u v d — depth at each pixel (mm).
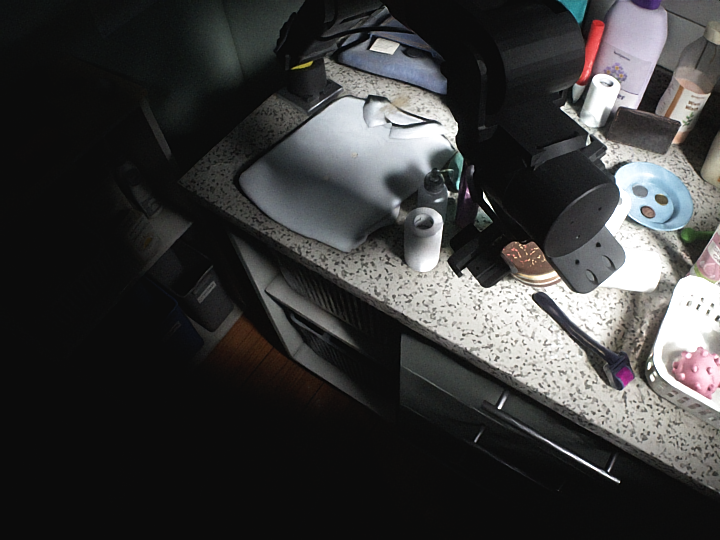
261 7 1215
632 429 504
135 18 1088
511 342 570
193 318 1563
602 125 736
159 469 1382
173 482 1360
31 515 1177
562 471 755
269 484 1347
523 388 556
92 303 1106
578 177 276
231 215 698
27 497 1180
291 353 1396
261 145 762
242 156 753
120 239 1061
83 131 830
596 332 567
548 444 581
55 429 1219
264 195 685
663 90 744
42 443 1207
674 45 683
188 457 1398
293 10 1161
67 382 1459
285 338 1313
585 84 726
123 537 1279
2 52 854
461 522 1260
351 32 497
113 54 1091
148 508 1229
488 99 283
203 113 1454
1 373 1219
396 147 722
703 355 482
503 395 618
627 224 643
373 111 775
